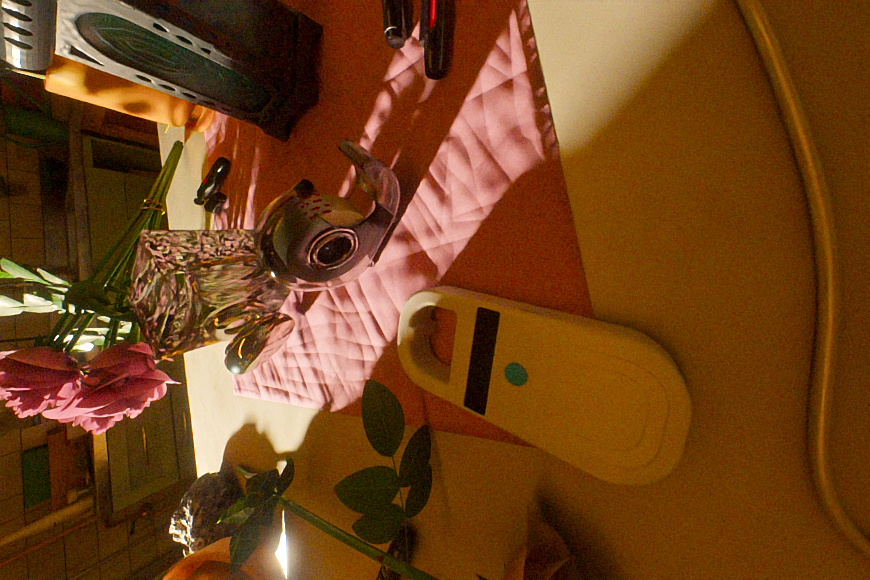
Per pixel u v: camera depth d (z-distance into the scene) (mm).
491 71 150
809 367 92
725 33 100
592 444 109
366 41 202
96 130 1334
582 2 125
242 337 211
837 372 89
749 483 100
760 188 97
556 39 131
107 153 1437
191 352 451
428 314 171
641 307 116
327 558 252
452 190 166
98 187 1312
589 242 126
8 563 1202
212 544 288
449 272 169
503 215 148
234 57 185
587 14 124
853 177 86
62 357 262
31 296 254
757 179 97
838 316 85
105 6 147
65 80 274
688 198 107
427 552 186
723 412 104
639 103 115
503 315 127
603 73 121
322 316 244
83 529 1410
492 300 138
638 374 100
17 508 1286
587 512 131
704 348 106
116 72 177
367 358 213
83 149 1302
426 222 177
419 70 176
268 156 288
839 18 86
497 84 148
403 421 165
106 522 1453
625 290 119
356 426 223
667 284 111
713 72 102
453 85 163
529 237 141
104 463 1137
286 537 294
